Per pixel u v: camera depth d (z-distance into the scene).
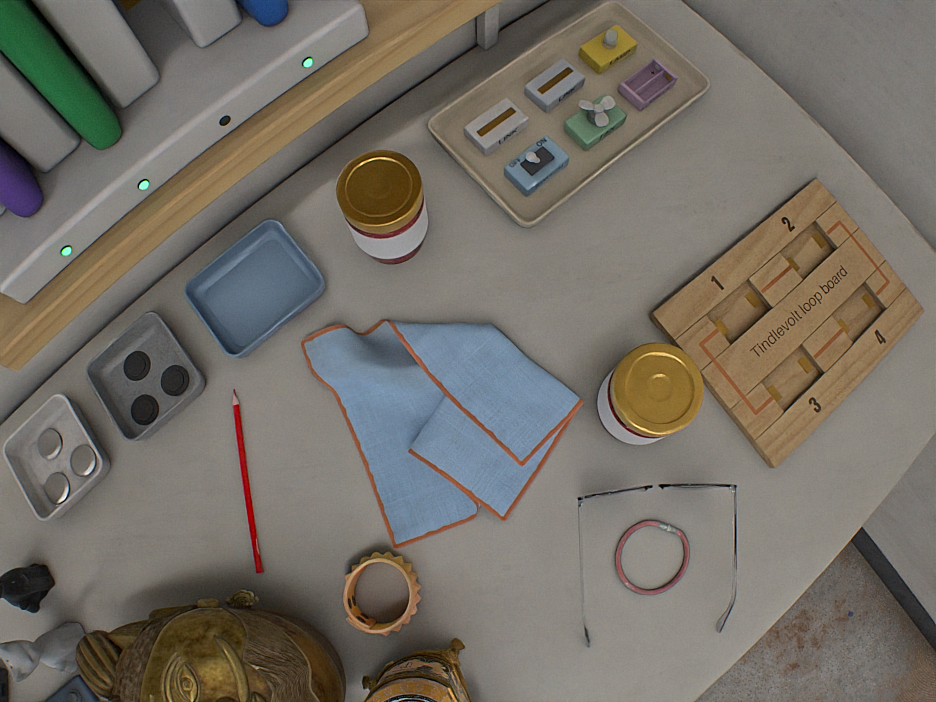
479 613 0.573
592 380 0.623
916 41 0.544
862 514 0.584
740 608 0.567
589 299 0.643
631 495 0.596
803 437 0.591
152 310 0.649
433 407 0.617
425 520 0.593
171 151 0.258
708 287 0.630
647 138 0.687
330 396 0.624
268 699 0.445
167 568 0.585
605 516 0.592
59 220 0.245
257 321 0.639
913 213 0.705
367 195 0.560
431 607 0.575
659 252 0.654
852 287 0.628
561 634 0.567
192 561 0.587
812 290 0.627
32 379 0.619
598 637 0.565
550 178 0.667
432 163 0.682
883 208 0.665
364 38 0.288
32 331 0.260
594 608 0.572
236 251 0.649
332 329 0.604
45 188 0.249
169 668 0.444
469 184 0.675
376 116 0.698
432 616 0.573
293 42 0.263
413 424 0.615
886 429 0.604
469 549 0.588
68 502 0.577
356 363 0.598
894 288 0.627
